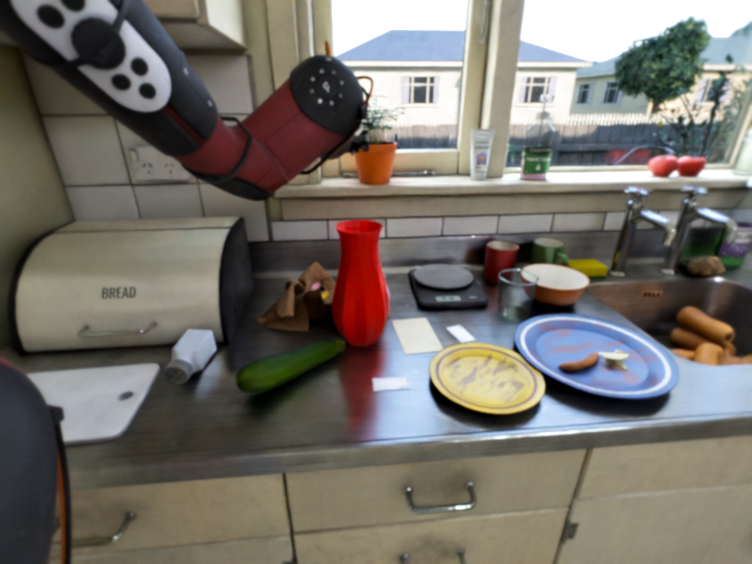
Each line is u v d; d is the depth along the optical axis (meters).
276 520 0.595
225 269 0.749
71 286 0.720
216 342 0.761
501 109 0.975
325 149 0.469
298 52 0.859
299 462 0.521
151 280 0.734
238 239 0.853
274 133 0.428
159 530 0.580
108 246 0.767
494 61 0.933
